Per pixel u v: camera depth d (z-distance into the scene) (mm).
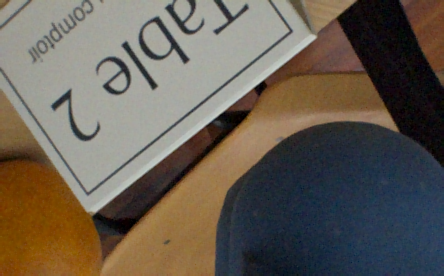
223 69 409
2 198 515
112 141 429
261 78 408
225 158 1491
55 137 438
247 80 406
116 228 1597
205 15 408
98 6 421
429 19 2637
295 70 2559
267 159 101
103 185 434
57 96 434
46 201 517
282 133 1502
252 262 99
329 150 98
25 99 439
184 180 1508
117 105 426
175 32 413
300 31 397
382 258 96
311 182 97
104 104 428
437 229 98
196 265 1766
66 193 527
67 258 511
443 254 98
